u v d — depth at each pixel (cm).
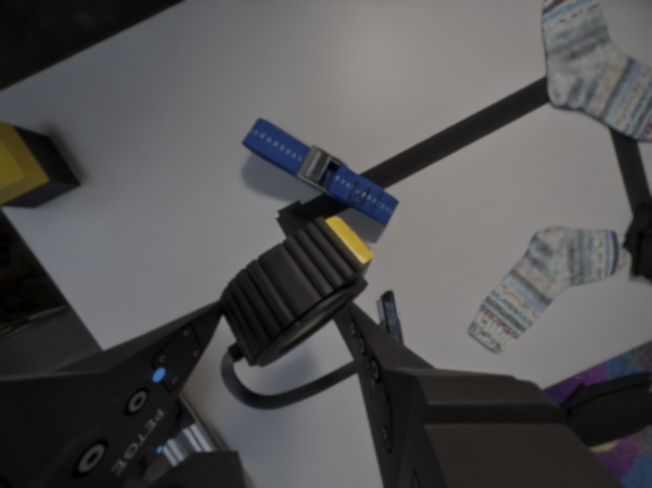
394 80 28.1
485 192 30.5
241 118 27.6
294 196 29.1
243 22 26.4
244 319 9.8
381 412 6.9
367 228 30.2
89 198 27.6
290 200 29.1
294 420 32.9
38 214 27.5
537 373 34.4
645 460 37.3
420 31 27.6
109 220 28.1
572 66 28.7
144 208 28.2
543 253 31.5
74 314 96.7
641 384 35.2
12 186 22.6
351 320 10.5
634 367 35.0
